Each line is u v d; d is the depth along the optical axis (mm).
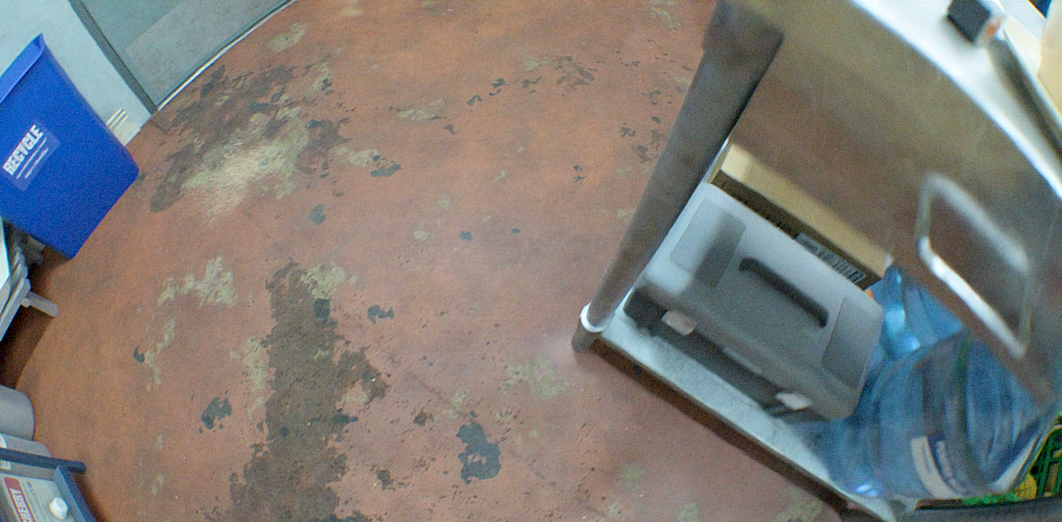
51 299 912
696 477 794
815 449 622
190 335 904
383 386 878
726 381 679
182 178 1118
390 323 941
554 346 925
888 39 132
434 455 817
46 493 503
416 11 1444
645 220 406
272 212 1064
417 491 782
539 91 1253
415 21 1415
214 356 885
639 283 617
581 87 1265
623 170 1130
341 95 1251
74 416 759
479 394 877
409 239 1034
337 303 958
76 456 707
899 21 128
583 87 1265
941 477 351
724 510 757
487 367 903
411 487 785
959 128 129
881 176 208
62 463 612
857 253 610
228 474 762
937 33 130
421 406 862
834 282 576
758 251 599
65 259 980
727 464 803
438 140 1167
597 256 1020
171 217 1056
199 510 712
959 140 133
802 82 207
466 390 880
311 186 1101
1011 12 194
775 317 553
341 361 899
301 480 775
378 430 836
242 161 1142
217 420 817
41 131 704
